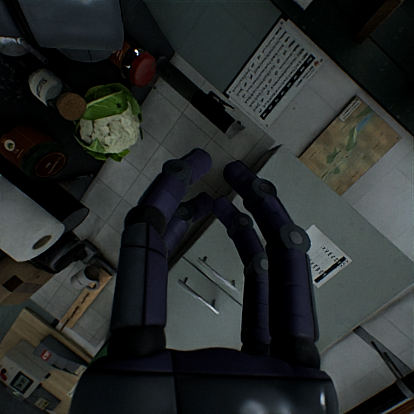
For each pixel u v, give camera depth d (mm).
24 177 550
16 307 1188
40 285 956
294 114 798
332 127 777
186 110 830
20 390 1152
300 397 79
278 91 782
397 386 776
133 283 92
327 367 1039
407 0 669
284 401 78
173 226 163
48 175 548
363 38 683
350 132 774
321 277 598
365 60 718
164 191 125
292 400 79
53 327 1183
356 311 610
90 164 843
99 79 595
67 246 696
